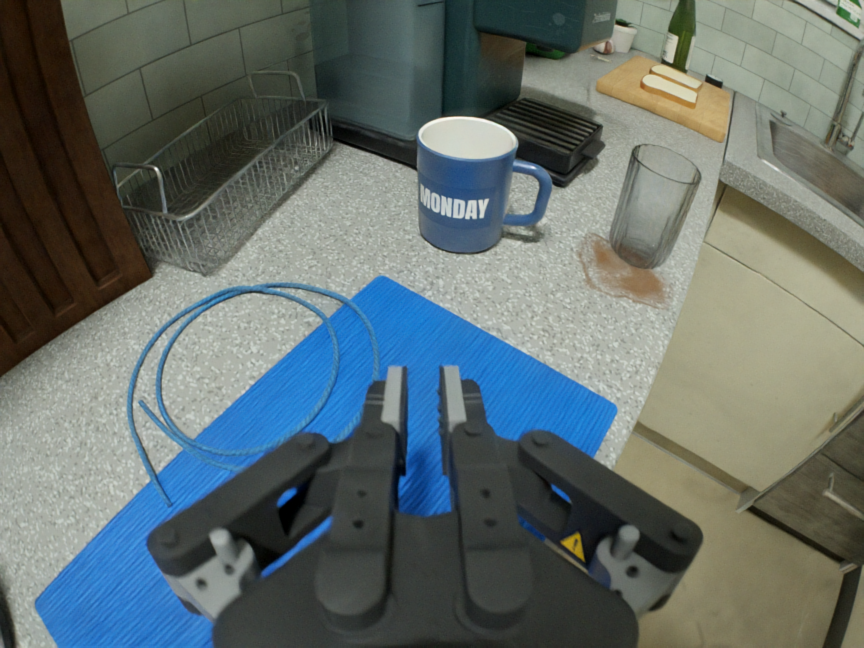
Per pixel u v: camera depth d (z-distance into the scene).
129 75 0.397
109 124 0.410
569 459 0.112
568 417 0.287
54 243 0.285
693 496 1.112
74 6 0.282
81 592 0.189
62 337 0.330
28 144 0.224
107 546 0.214
